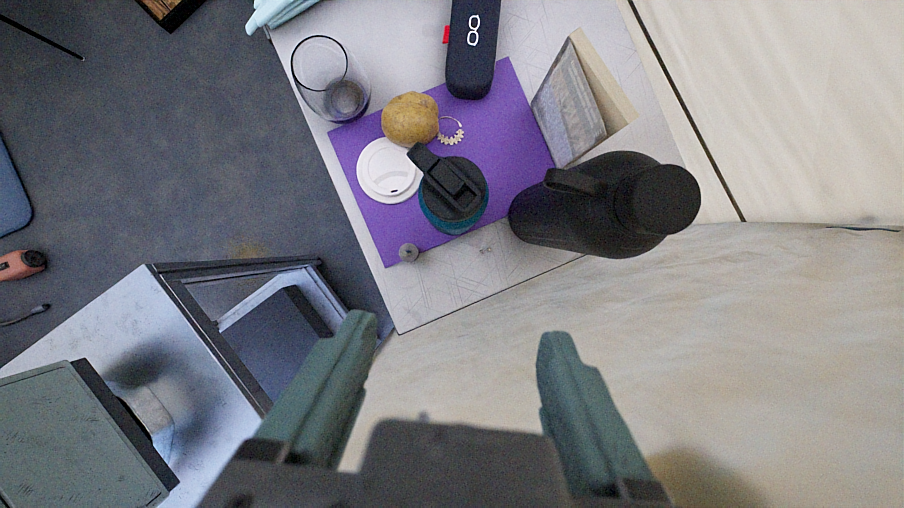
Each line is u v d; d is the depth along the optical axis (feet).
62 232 4.450
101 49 4.464
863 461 0.597
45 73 4.450
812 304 1.072
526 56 1.683
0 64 4.439
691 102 2.185
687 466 0.700
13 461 1.304
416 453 0.176
